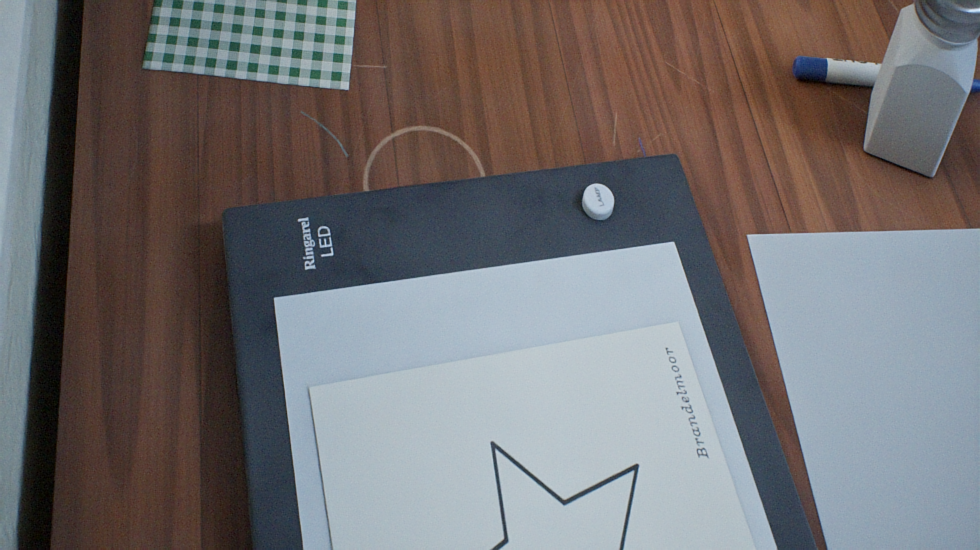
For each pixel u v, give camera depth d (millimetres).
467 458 587
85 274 648
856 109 772
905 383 661
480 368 615
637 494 587
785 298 684
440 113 736
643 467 595
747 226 711
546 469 589
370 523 563
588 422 606
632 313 646
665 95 763
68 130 799
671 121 751
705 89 769
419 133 725
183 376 621
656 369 627
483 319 633
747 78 778
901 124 730
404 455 584
